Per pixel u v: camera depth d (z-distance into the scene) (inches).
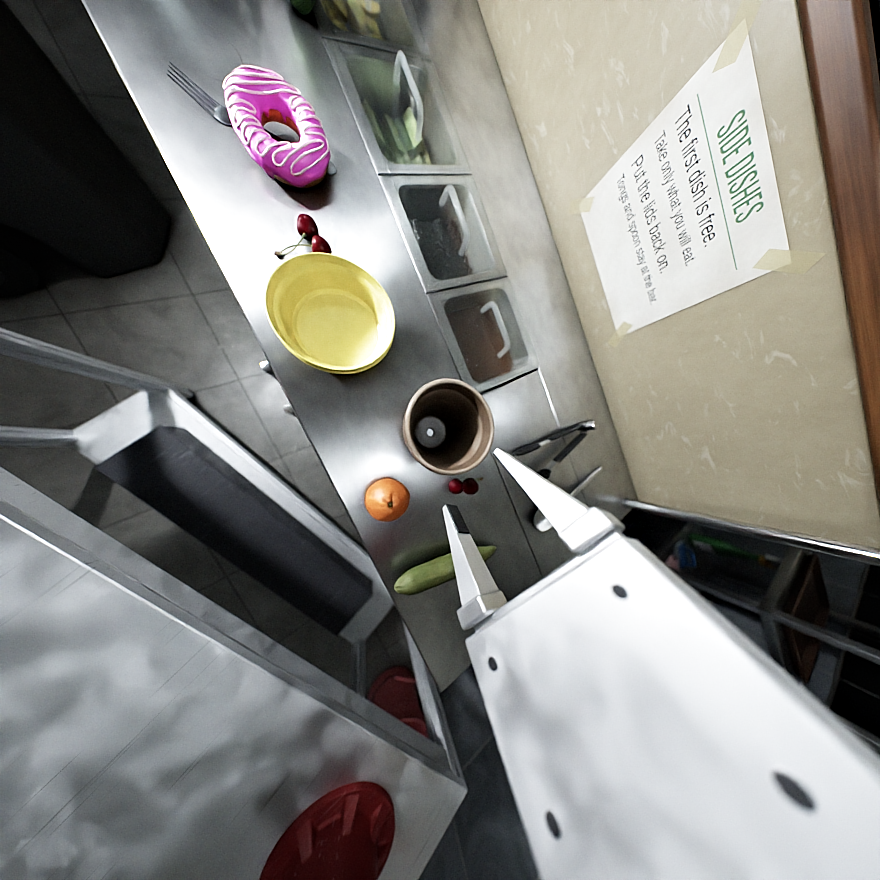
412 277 12.90
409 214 14.53
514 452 14.46
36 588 9.76
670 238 12.40
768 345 11.17
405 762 15.37
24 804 9.48
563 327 17.37
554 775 3.57
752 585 41.86
